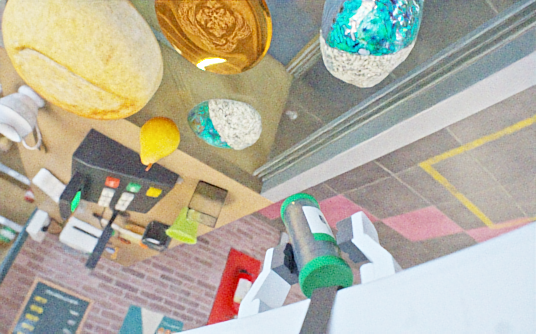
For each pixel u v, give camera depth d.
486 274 0.079
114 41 0.341
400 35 0.283
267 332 0.120
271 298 0.160
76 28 0.319
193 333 0.152
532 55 0.280
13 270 1.970
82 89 0.373
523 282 0.070
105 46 0.338
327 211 2.711
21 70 0.375
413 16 0.275
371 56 0.300
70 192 0.637
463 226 2.320
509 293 0.071
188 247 2.761
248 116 0.460
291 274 0.162
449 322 0.077
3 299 1.868
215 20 0.359
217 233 2.967
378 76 0.325
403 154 1.835
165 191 0.737
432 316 0.082
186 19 0.366
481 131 1.514
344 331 0.098
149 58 0.390
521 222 2.060
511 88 0.320
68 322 2.037
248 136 0.482
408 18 0.273
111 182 0.681
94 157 0.635
